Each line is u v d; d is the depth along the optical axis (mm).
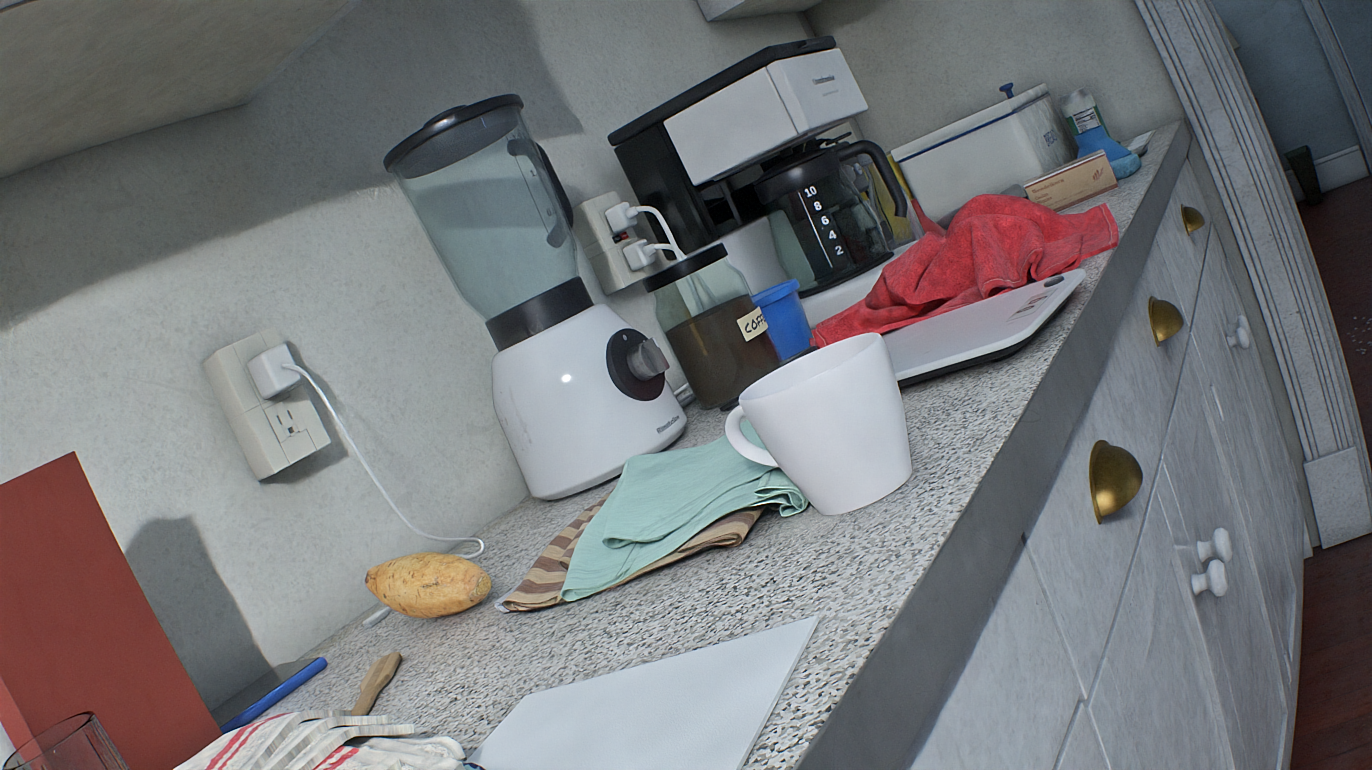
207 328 913
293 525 931
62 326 793
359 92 1135
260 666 861
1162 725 795
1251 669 1157
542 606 693
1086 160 1337
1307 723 1478
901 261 1072
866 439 581
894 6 2043
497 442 1158
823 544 569
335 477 982
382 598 799
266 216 996
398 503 1032
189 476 860
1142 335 1036
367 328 1062
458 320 1163
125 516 800
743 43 1881
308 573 929
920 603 453
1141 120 1889
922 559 484
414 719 591
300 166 1045
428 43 1244
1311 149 4784
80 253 822
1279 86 4759
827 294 1318
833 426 577
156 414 849
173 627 806
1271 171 1790
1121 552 778
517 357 1016
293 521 932
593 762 426
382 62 1175
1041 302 795
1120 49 1859
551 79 1413
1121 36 1848
